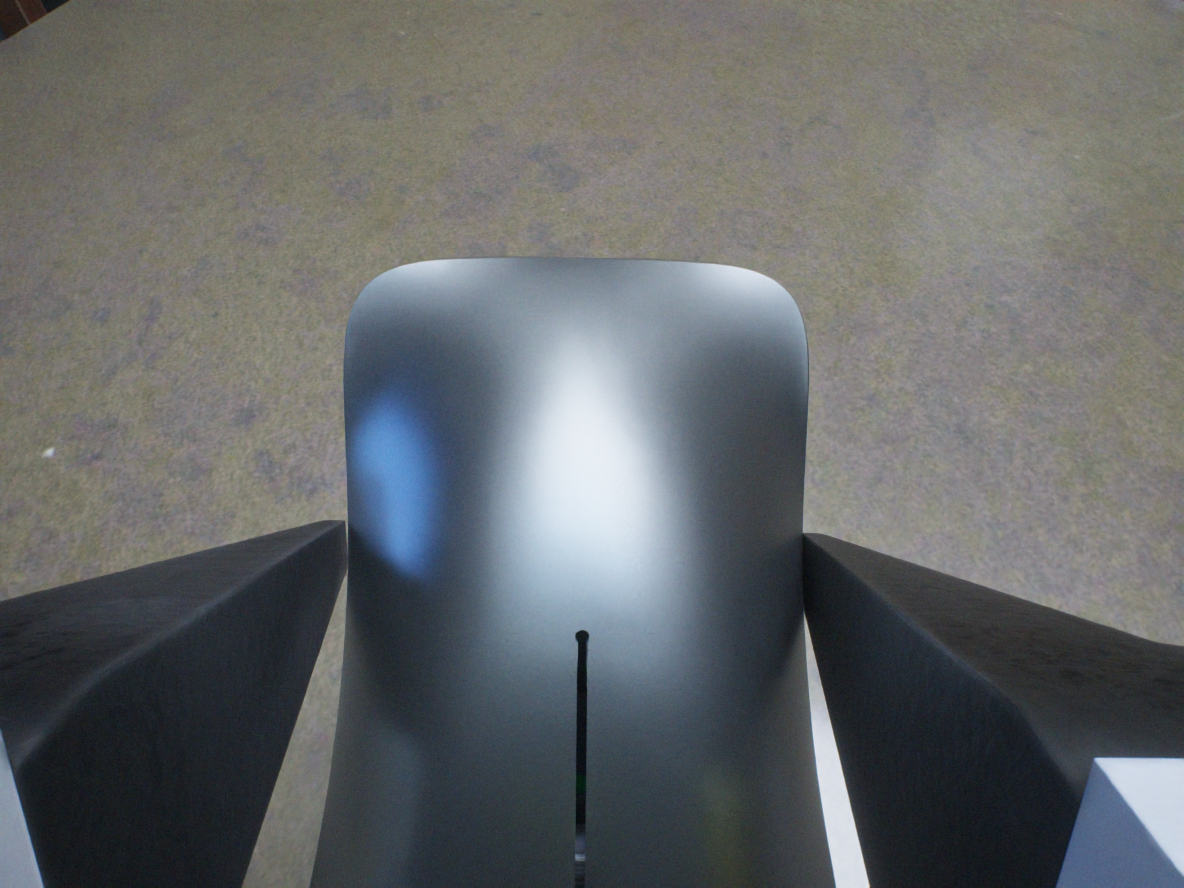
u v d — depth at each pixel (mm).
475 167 304
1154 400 231
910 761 68
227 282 275
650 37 350
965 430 228
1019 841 51
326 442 235
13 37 377
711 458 93
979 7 354
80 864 51
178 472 231
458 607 86
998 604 74
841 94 321
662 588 86
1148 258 263
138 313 268
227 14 378
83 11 388
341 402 243
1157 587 199
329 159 311
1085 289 256
